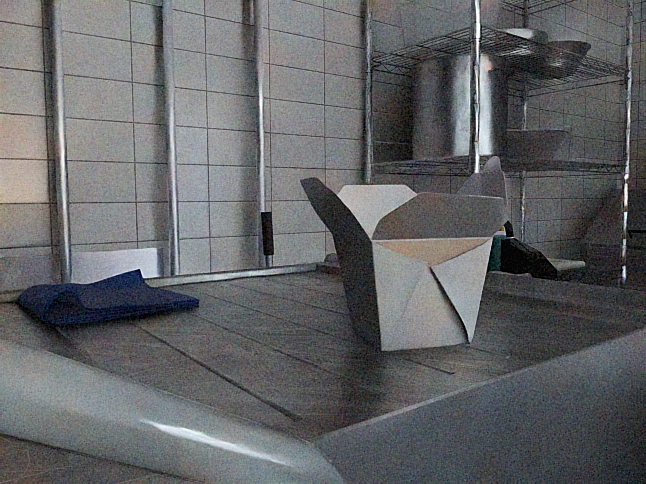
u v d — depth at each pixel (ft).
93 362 1.240
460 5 6.720
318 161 5.566
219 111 4.879
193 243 4.806
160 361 1.257
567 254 8.566
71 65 4.125
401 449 0.864
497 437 1.016
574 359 1.174
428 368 1.190
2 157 3.888
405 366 1.206
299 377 1.137
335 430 0.789
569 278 5.779
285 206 5.359
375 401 0.998
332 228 1.511
